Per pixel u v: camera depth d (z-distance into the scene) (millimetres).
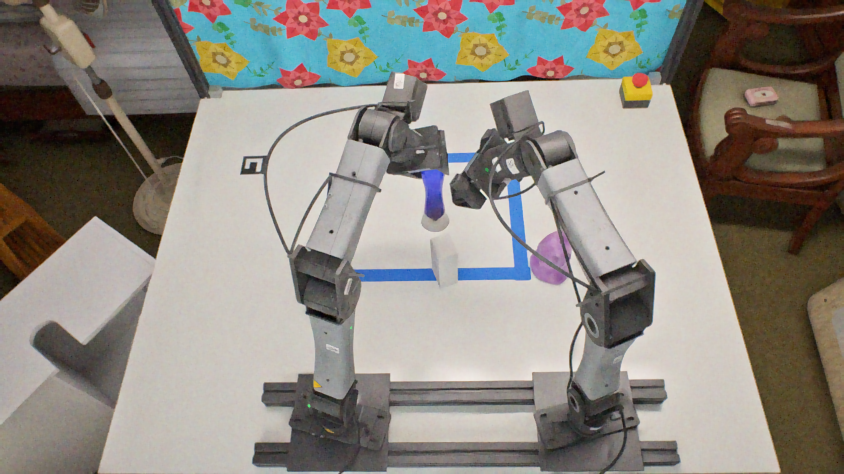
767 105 1977
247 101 1679
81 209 2406
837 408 1794
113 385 1917
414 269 1371
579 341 1262
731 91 2023
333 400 1028
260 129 1621
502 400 1168
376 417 1143
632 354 1241
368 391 1180
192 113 2352
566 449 1105
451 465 1128
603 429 1104
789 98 1990
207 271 1395
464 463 1107
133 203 2391
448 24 1513
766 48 2699
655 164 1495
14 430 1441
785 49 2690
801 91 2009
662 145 1526
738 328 1259
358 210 835
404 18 1513
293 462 1116
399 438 1175
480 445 1122
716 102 2010
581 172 832
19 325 1531
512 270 1358
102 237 1663
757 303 2053
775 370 1928
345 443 1130
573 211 813
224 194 1511
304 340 1293
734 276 2111
